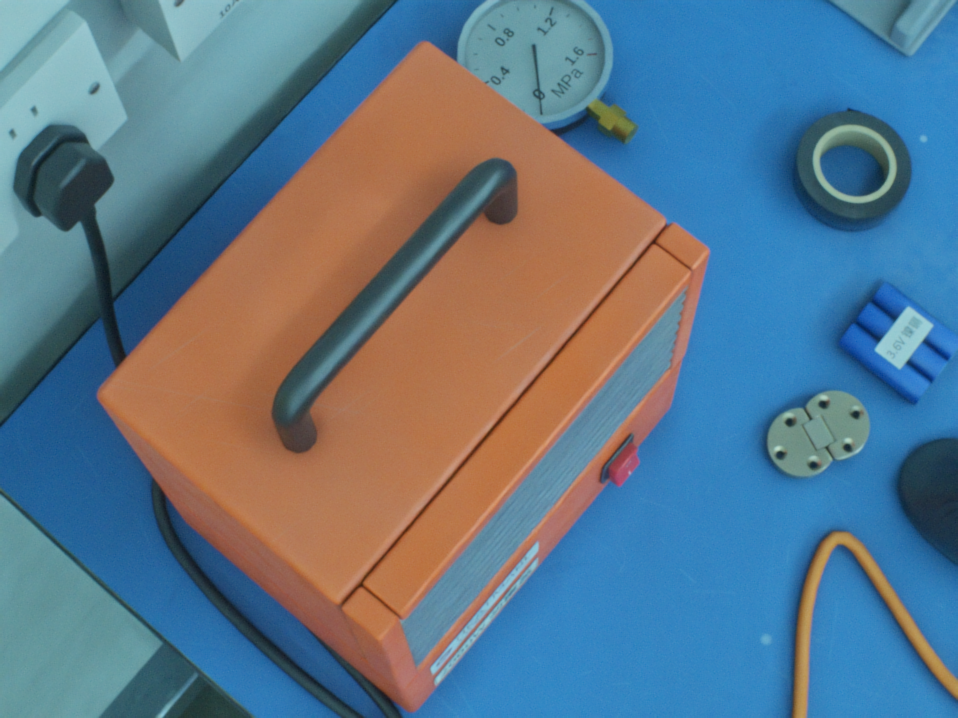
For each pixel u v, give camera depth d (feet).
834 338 3.042
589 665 2.876
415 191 2.393
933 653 2.845
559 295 2.341
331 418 2.296
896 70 3.201
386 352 2.322
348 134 2.422
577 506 2.822
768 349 3.038
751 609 2.898
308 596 2.399
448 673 2.877
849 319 3.052
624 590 2.914
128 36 2.695
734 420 3.000
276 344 2.329
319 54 3.311
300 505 2.261
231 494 2.267
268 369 2.319
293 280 2.357
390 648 2.290
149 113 2.912
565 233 2.369
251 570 2.745
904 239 3.096
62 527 2.968
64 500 2.983
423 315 2.337
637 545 2.937
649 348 2.465
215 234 3.129
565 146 2.410
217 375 2.318
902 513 2.942
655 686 2.862
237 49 3.025
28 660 4.074
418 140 2.416
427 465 2.273
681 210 3.122
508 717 2.853
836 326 3.048
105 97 2.479
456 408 2.296
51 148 2.386
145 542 2.957
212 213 3.142
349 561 2.236
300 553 2.241
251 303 2.348
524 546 2.662
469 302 2.341
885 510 2.944
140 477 2.993
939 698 2.842
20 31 2.258
